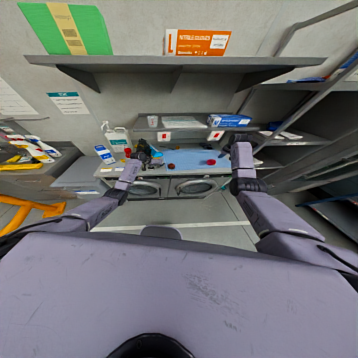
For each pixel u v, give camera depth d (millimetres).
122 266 80
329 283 73
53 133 982
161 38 523
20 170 816
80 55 358
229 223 1242
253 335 58
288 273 77
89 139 1060
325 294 69
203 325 60
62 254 86
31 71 609
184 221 1261
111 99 752
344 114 639
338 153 668
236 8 460
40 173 787
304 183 1046
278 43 553
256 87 692
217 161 865
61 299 67
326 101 704
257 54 584
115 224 1234
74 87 683
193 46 360
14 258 84
